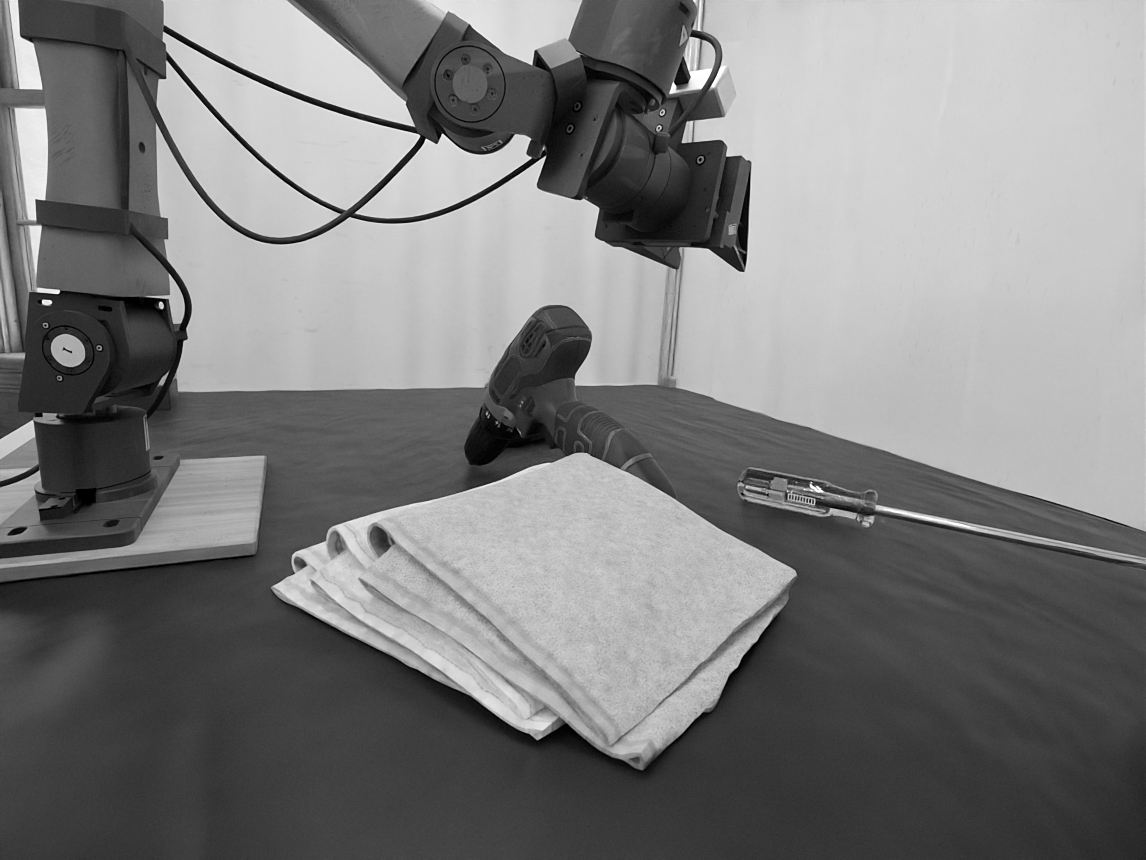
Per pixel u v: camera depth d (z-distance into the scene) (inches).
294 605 14.00
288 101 35.71
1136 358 21.95
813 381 35.77
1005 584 17.03
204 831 8.32
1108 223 22.55
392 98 37.67
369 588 12.71
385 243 39.31
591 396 42.41
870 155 31.52
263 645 12.48
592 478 17.14
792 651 13.27
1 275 93.00
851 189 32.75
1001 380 26.00
